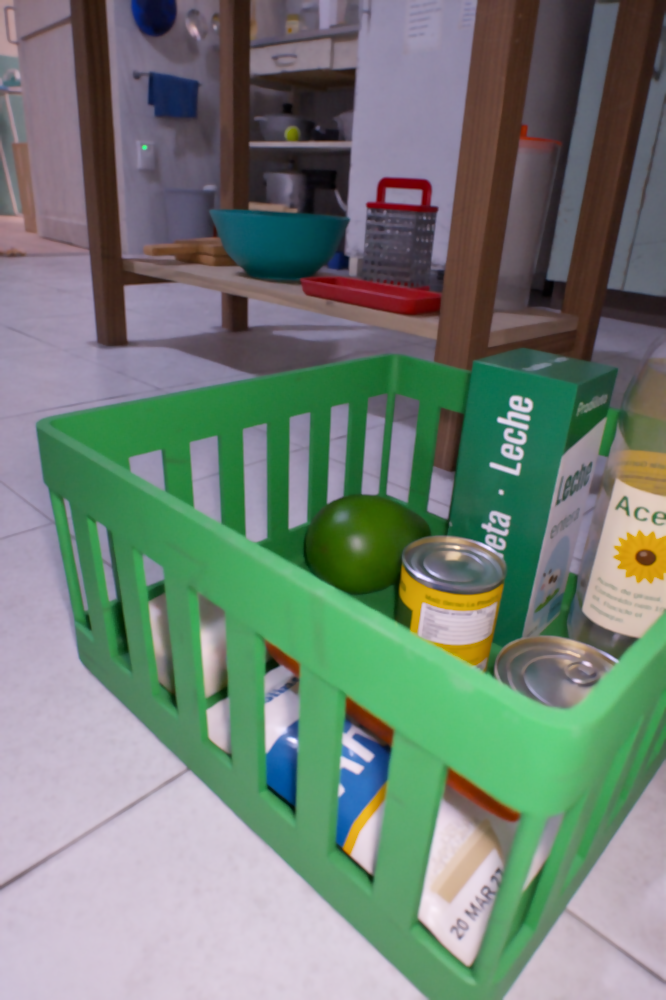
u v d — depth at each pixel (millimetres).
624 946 293
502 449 437
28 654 451
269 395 498
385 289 956
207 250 1232
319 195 3225
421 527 552
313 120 3125
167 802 350
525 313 933
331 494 720
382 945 277
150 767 370
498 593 417
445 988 254
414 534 528
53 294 1820
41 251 2837
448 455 795
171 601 317
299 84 2846
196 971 274
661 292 1868
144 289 1995
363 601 528
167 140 2863
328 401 548
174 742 369
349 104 2961
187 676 331
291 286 1040
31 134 3255
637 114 844
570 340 950
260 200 3318
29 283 1981
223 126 1343
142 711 388
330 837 284
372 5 2008
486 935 231
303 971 277
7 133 4928
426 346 1470
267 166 3280
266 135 2880
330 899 297
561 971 282
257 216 1014
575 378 404
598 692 193
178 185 2972
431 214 1023
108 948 280
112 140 1164
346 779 324
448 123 1945
